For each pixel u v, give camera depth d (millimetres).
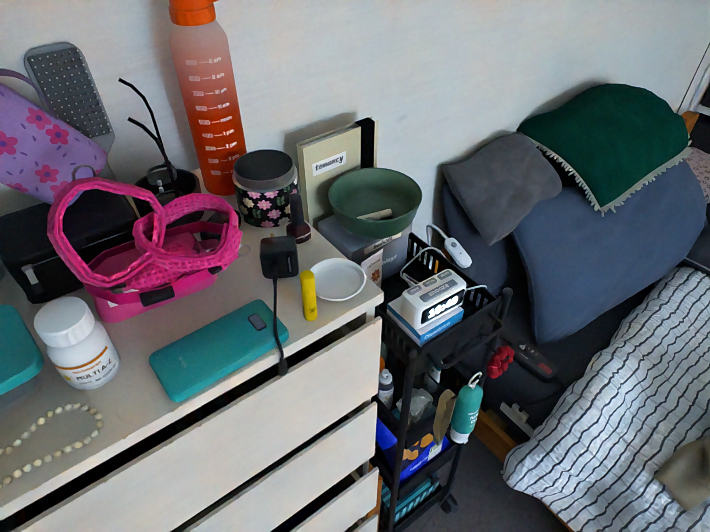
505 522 1479
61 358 477
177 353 529
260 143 895
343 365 655
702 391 1198
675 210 1378
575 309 1258
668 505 1019
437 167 1255
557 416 1137
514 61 1204
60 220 483
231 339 542
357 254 901
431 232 1409
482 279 1351
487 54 1130
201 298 608
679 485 1013
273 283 591
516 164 1222
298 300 605
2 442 474
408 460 1182
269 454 669
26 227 594
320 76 892
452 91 1129
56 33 621
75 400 506
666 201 1376
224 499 748
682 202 1397
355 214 952
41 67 612
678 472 1029
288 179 676
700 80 1988
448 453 1246
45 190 582
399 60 983
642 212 1341
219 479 626
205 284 605
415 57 1004
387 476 1187
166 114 762
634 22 1437
